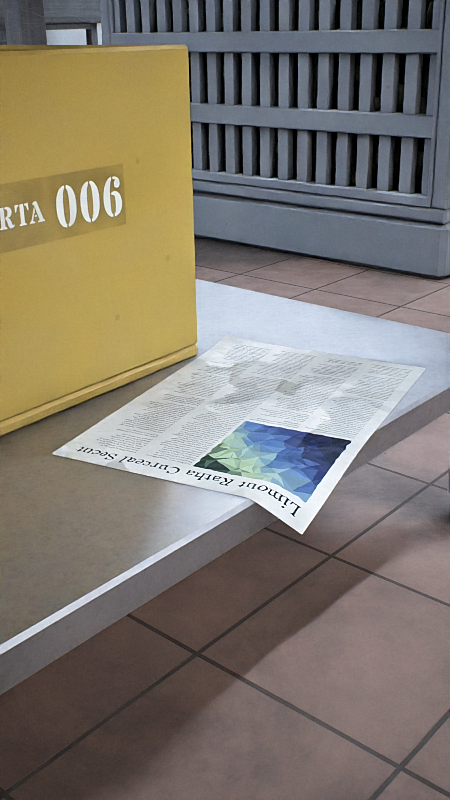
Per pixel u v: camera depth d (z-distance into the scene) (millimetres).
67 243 724
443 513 991
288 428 724
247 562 907
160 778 648
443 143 1773
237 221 2189
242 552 924
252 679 745
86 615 517
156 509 607
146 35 2197
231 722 699
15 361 710
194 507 608
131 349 811
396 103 1842
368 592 856
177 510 605
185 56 780
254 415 749
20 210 680
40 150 682
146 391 802
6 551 561
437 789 635
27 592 520
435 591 855
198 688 736
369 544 934
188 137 806
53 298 726
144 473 655
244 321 989
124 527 586
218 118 2127
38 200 692
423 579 874
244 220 2174
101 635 802
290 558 912
